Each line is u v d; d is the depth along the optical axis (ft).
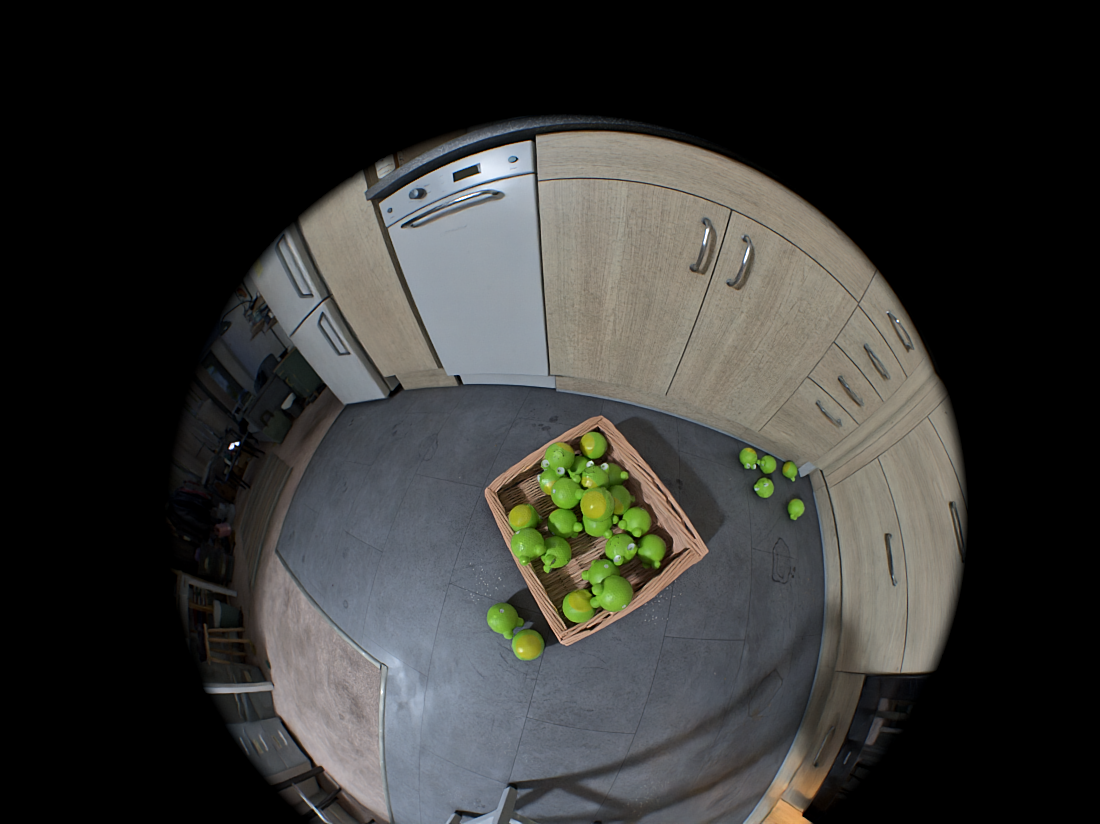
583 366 1.931
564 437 1.800
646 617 1.628
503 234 0.696
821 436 1.371
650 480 1.559
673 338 1.366
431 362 2.054
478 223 0.565
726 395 1.673
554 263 0.957
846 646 0.802
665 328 1.305
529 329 1.603
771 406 1.497
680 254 0.661
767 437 1.871
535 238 0.745
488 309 1.402
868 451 0.871
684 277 0.826
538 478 1.933
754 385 1.408
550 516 1.673
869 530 0.886
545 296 1.260
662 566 1.730
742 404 1.672
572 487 1.580
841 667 0.735
